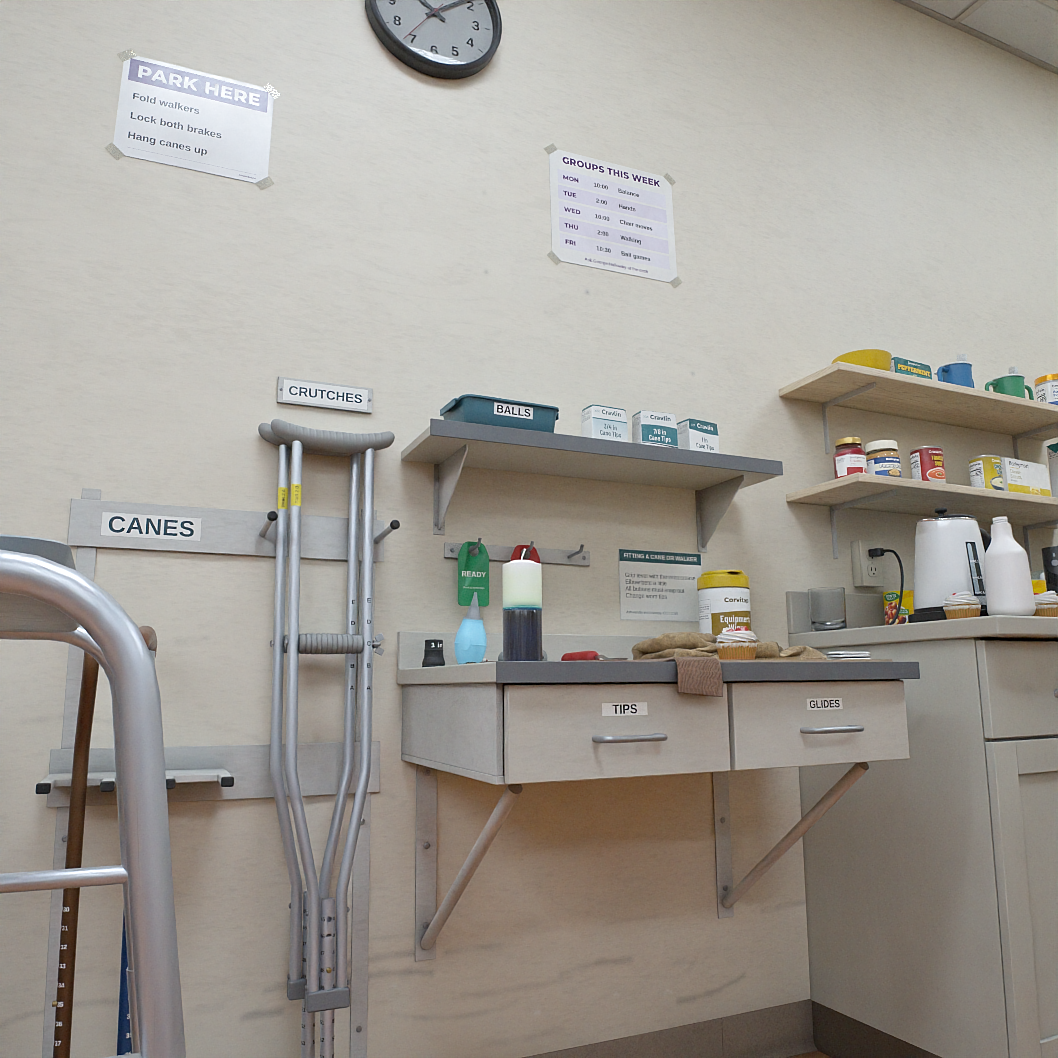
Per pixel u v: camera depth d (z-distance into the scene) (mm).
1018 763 1514
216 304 1586
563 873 1669
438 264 1788
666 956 1727
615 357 1928
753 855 1852
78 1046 1298
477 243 1834
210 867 1420
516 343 1831
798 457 2098
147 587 1455
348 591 1557
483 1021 1557
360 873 1512
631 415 1918
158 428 1507
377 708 1579
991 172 2632
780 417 2096
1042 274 2647
